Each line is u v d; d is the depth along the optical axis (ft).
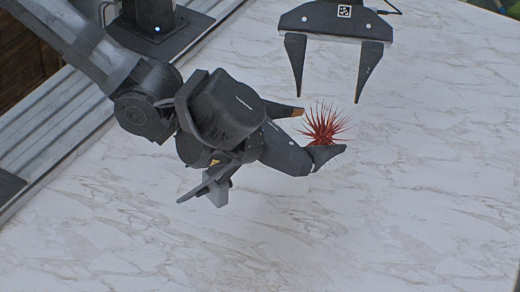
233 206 4.764
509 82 5.458
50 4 3.681
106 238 4.608
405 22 5.843
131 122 3.789
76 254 4.536
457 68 5.539
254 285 4.420
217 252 4.556
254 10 5.910
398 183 4.887
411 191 4.848
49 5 3.676
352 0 4.418
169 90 3.795
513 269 4.500
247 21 5.830
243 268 4.490
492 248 4.590
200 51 5.621
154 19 5.376
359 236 4.635
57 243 4.582
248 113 3.702
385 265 4.511
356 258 4.539
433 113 5.263
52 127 4.950
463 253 4.567
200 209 4.747
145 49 5.376
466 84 5.440
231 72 5.489
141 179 4.887
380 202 4.793
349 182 4.888
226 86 3.702
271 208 4.757
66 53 3.710
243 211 4.741
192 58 5.575
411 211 4.753
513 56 5.626
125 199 4.788
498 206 4.782
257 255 4.546
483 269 4.499
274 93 5.365
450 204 4.789
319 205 4.775
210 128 3.716
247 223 4.686
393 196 4.823
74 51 3.691
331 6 4.443
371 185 4.875
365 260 4.531
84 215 4.710
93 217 4.702
